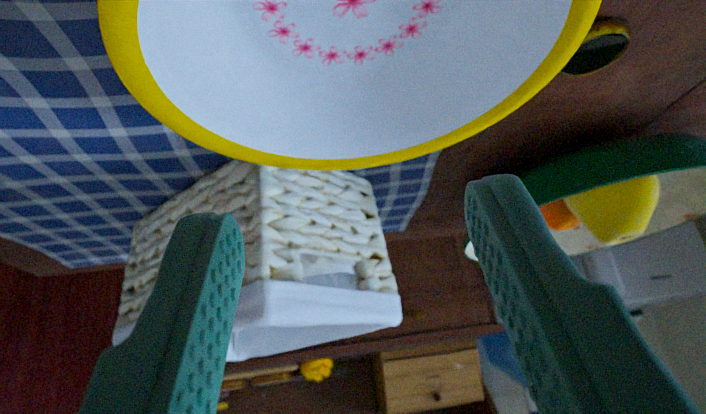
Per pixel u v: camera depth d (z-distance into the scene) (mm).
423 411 1707
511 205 88
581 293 69
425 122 289
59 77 253
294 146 283
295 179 357
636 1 266
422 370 1513
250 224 317
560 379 61
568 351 63
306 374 1385
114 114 292
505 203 89
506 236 82
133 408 61
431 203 543
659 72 344
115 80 262
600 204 428
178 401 64
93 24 222
